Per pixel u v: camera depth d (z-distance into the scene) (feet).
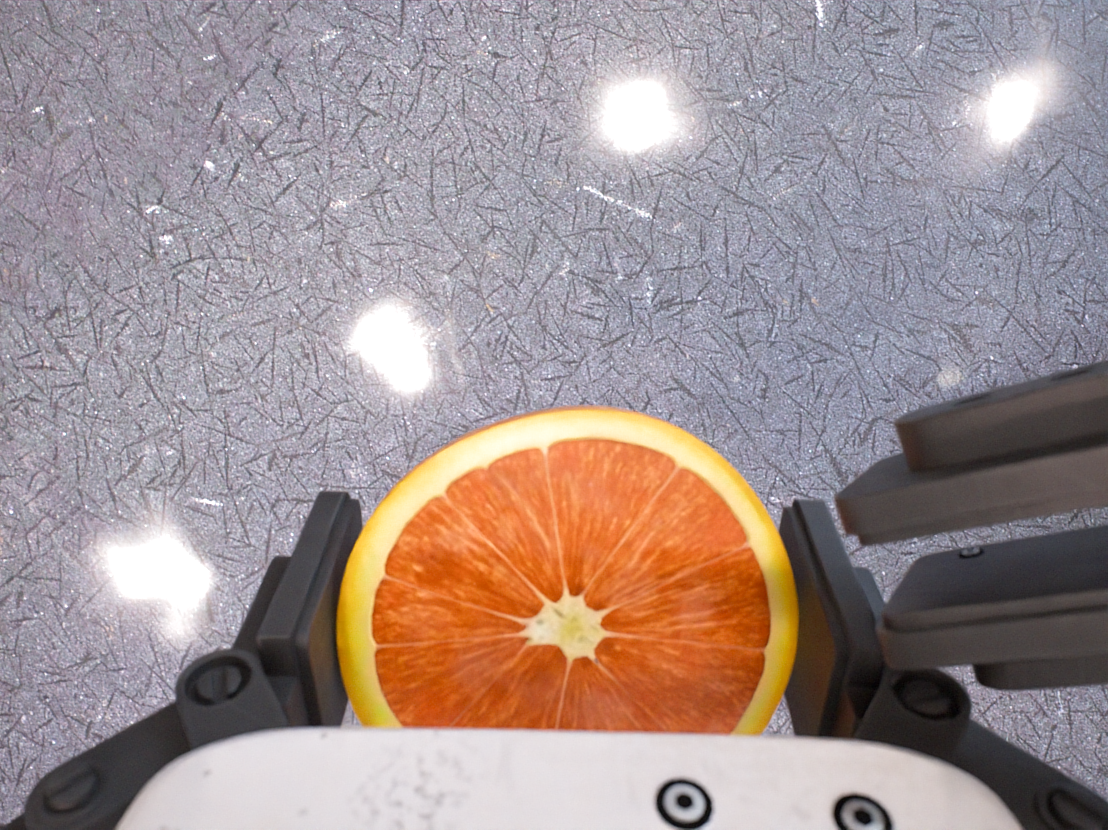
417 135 1.129
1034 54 1.117
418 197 1.128
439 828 0.293
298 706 0.440
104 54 1.139
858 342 1.115
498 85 1.129
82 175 1.136
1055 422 0.349
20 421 1.132
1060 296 1.111
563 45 1.128
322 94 1.133
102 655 1.125
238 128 1.134
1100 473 0.320
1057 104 1.115
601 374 1.120
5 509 1.130
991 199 1.115
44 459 1.131
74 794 0.370
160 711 0.417
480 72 1.129
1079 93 1.115
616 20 1.127
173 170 1.134
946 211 1.116
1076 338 1.110
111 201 1.135
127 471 1.129
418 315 1.125
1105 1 1.117
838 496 0.384
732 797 0.304
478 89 1.129
